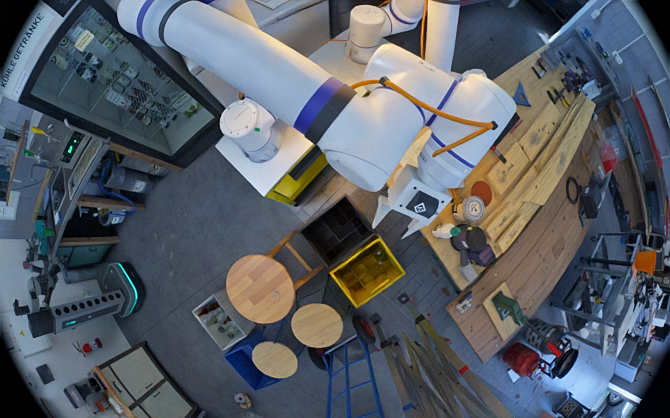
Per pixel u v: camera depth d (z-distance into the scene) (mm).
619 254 1602
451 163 338
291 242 1690
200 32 227
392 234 1689
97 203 1095
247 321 1576
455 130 315
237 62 251
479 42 1852
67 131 617
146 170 1492
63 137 608
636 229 1448
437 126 335
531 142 900
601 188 827
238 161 1008
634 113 937
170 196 1729
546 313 1592
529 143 900
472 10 1908
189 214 1714
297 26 1130
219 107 1633
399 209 426
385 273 1578
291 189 1501
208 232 1700
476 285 902
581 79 778
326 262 1448
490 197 904
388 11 774
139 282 1594
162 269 1674
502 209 867
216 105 1552
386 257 1607
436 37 544
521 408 1458
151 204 1725
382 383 1577
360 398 1563
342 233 1679
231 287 922
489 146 315
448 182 360
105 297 1153
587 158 908
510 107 262
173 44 244
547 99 954
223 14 237
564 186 936
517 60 1839
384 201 446
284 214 1708
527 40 1881
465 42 1847
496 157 921
